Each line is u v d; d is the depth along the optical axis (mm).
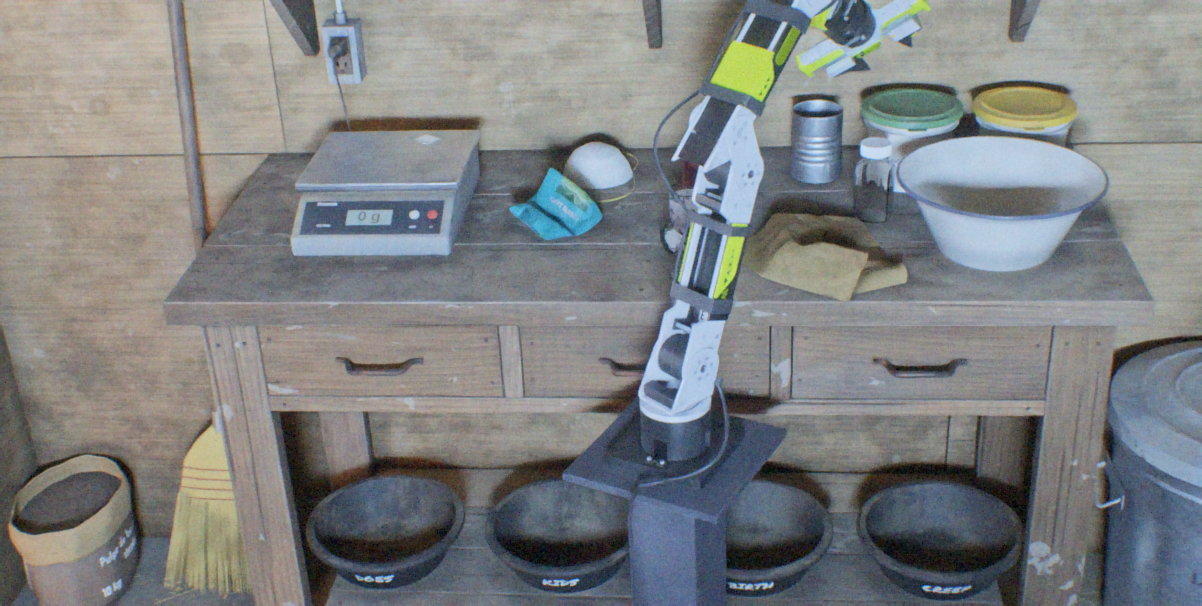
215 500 2878
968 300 2054
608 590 2595
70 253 2825
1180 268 2623
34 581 2836
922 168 2223
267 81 2621
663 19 2500
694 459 1943
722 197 1876
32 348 2937
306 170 2341
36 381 2974
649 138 2603
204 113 2662
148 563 3059
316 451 2988
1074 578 2313
